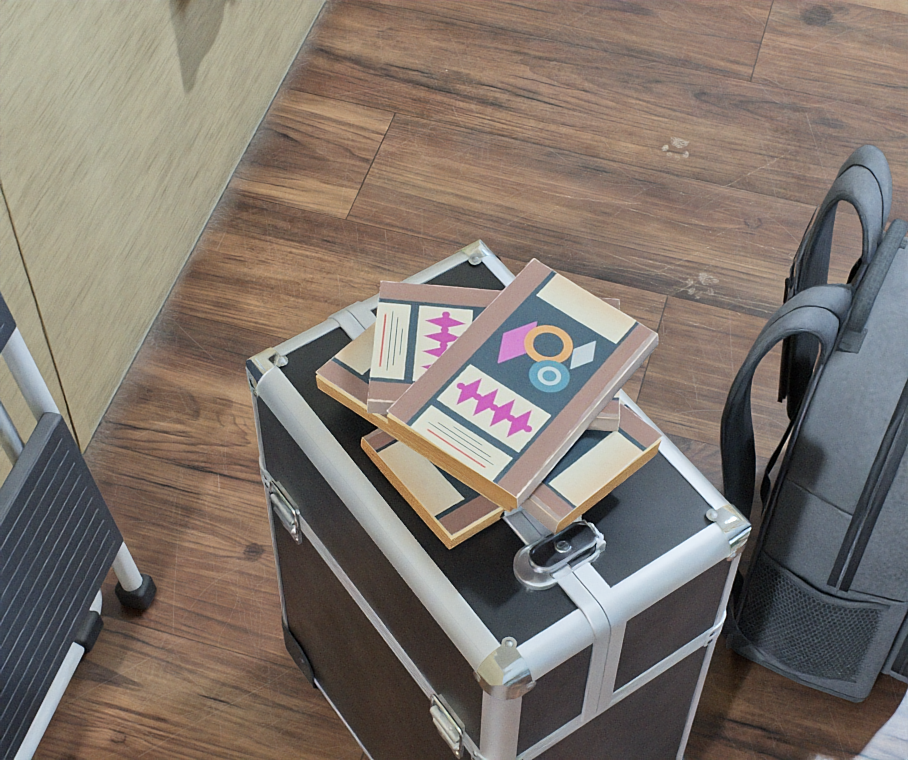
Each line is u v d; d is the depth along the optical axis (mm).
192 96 1897
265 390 1243
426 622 1166
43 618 1465
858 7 2309
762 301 1983
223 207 2062
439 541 1157
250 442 1847
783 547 1509
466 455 1093
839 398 1387
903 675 1627
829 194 1460
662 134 2152
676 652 1254
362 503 1179
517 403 1121
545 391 1129
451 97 2188
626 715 1291
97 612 1677
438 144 2135
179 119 1875
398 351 1164
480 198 2078
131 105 1733
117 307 1831
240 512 1791
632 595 1136
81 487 1497
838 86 2212
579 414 1120
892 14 2302
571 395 1128
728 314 1970
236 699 1657
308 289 1983
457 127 2154
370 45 2247
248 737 1633
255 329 1945
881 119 2175
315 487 1247
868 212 1407
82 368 1776
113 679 1669
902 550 1432
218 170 2044
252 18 2031
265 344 1932
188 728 1638
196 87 1903
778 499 1476
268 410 1258
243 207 2063
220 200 2072
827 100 2195
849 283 1391
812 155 2133
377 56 2234
